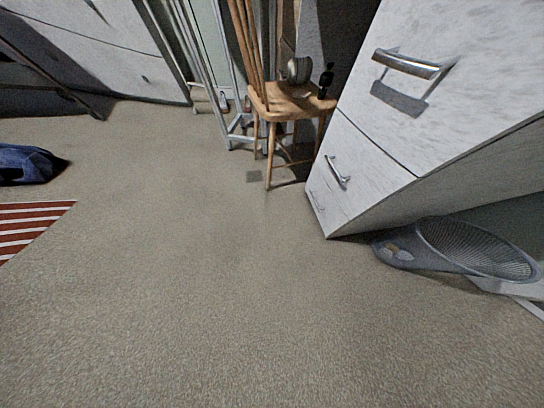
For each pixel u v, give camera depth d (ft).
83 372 1.543
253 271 1.954
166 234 2.242
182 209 2.525
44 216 2.367
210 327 1.631
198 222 2.381
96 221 2.352
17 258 2.078
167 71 4.184
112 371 1.527
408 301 1.872
